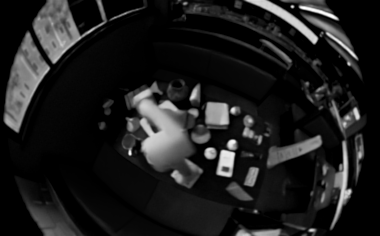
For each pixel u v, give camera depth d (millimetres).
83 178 489
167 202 692
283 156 949
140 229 383
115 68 749
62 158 407
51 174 208
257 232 362
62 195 186
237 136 665
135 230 350
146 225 456
